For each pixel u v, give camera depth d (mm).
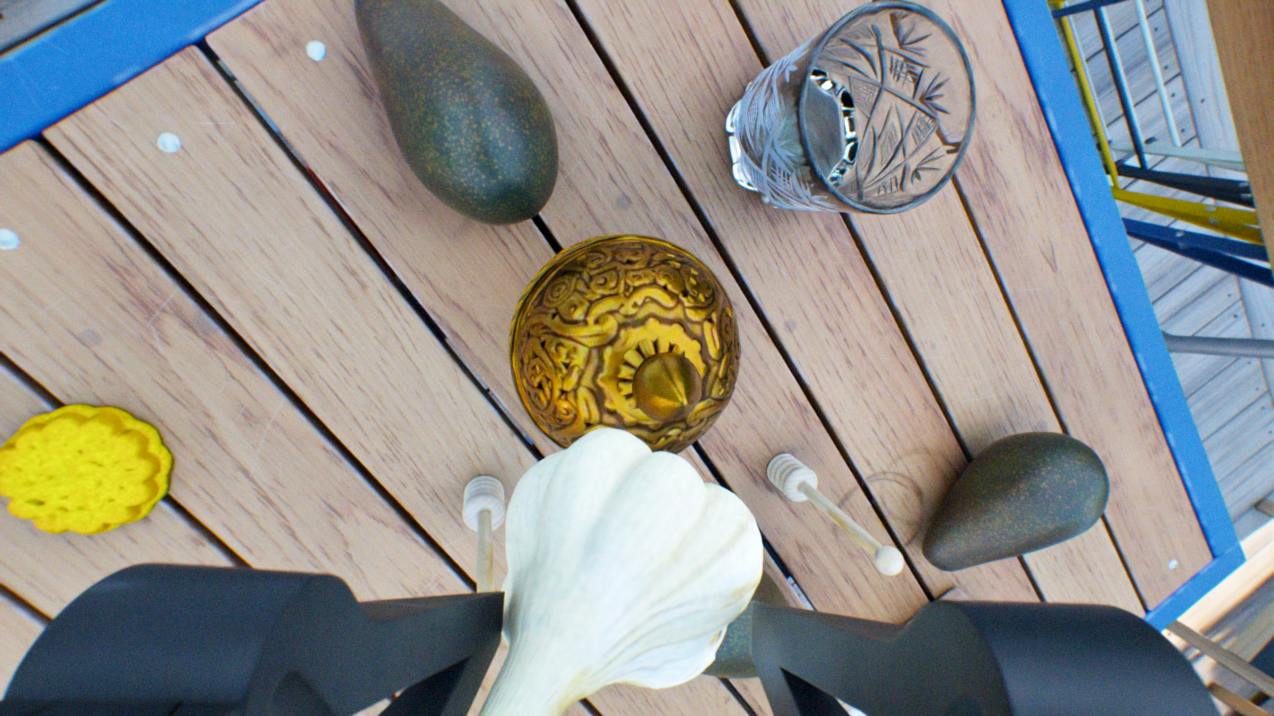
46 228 249
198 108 254
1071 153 373
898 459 386
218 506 286
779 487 350
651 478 123
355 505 303
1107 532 460
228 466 284
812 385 358
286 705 64
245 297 272
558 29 284
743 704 405
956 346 380
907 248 357
